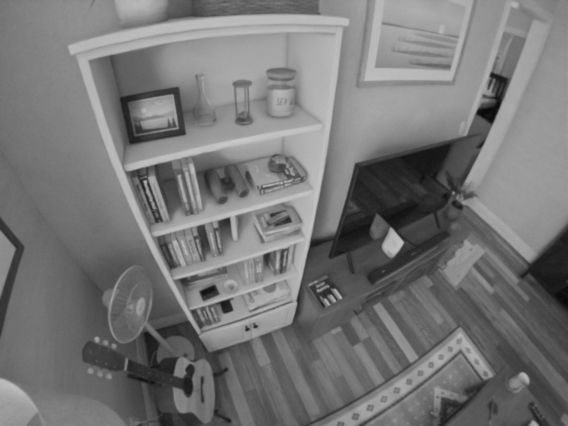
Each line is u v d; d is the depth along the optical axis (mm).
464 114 1514
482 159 2292
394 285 1625
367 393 1332
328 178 1371
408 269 1414
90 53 413
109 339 1146
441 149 1168
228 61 782
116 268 1219
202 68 767
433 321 1663
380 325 1704
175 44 689
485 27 1073
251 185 944
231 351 1621
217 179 898
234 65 798
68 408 301
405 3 847
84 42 387
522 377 853
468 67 1233
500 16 1053
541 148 1663
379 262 1472
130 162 612
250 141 701
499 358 1317
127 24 467
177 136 707
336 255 1403
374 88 1099
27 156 723
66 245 1014
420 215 1566
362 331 1685
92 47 399
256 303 1410
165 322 1704
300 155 953
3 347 455
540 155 1687
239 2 479
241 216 1200
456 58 1137
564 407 916
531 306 1566
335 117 1129
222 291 1211
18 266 617
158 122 680
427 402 1211
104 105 515
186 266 990
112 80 638
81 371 774
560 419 873
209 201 882
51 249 886
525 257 1964
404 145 1450
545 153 1634
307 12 546
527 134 1772
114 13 591
